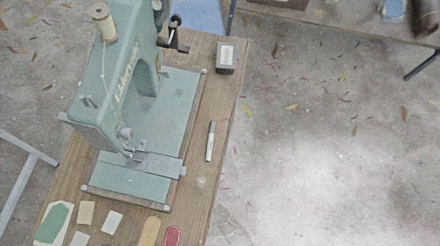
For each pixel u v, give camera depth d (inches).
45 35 64.47
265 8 55.05
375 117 58.88
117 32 14.14
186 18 43.78
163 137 22.76
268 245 51.12
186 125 23.14
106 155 22.27
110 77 14.09
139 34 15.88
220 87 26.99
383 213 52.99
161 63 23.13
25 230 51.58
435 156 56.42
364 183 54.68
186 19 43.72
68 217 23.09
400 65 62.75
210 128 25.04
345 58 63.18
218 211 52.87
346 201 53.61
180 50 19.56
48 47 63.50
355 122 58.51
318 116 58.86
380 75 61.93
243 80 61.31
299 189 54.25
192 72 24.59
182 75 24.49
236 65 27.74
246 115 58.83
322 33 65.18
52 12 66.44
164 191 21.45
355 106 59.61
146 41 17.40
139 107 23.55
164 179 21.73
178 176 21.82
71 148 25.04
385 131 57.95
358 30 53.64
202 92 25.32
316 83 61.22
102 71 13.22
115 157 22.23
